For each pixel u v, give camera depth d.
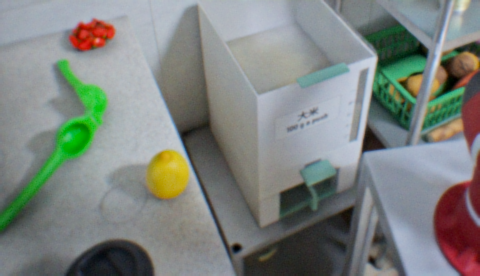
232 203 1.163
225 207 1.154
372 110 1.313
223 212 1.144
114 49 0.966
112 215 0.692
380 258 1.452
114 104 0.854
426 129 1.264
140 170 0.751
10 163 0.753
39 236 0.665
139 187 0.728
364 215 1.049
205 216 0.696
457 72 1.342
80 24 0.974
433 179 0.939
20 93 0.867
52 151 0.773
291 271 1.396
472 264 0.801
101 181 0.734
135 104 0.856
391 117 1.296
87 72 0.913
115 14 1.048
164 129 0.815
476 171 0.757
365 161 0.978
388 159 0.971
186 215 0.696
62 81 0.893
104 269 0.528
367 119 1.298
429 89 1.040
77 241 0.661
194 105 1.305
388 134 1.251
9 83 0.885
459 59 1.338
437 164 0.966
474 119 0.604
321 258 1.428
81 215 0.690
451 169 0.958
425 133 1.258
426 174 0.947
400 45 1.529
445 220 0.853
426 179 0.938
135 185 0.731
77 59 0.940
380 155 0.978
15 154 0.766
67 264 0.637
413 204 0.895
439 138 1.212
